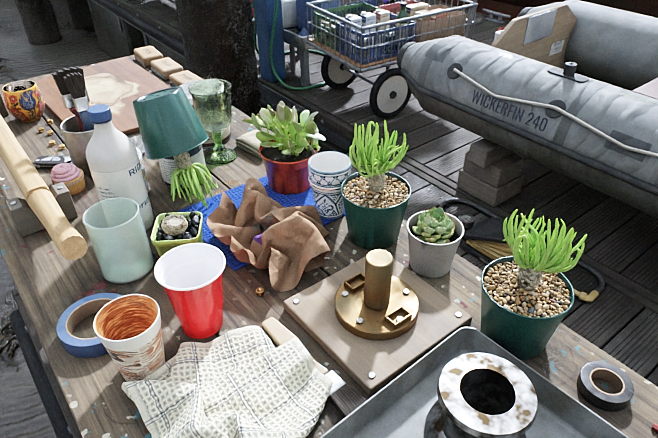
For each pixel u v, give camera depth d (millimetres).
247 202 918
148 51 1642
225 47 2966
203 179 996
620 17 2567
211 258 758
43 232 967
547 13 2461
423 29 2950
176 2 2911
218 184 1092
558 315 662
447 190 2500
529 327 674
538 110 1938
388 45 2855
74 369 723
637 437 637
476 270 876
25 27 6980
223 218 950
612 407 659
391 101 3043
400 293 787
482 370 606
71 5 7423
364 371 695
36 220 957
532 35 2469
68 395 690
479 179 2399
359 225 886
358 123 3064
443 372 599
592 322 1835
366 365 703
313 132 955
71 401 683
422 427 645
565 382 700
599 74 2658
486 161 2278
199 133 953
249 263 878
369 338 735
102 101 1391
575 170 1905
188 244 753
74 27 7607
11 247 934
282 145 992
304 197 1046
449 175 2607
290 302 796
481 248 2078
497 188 2339
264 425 645
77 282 861
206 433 591
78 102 1046
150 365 687
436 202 2421
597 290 1924
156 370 701
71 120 1120
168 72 1521
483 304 719
